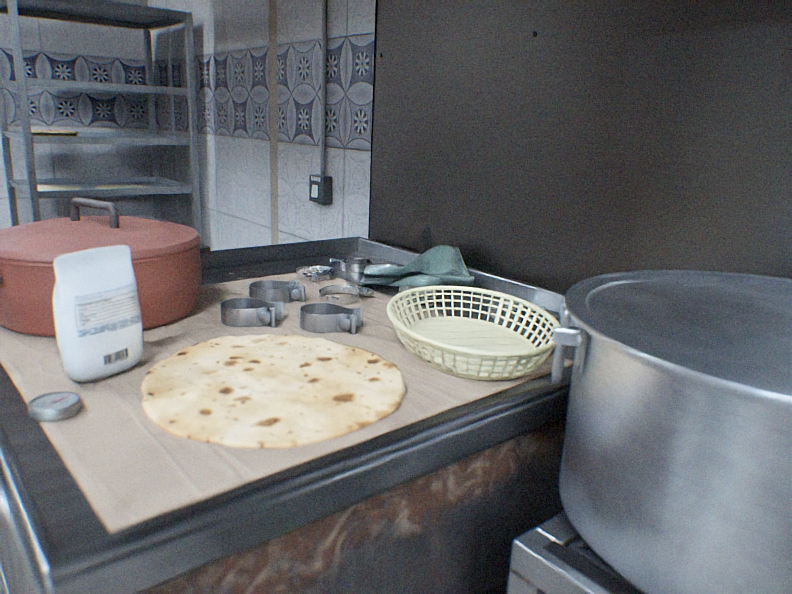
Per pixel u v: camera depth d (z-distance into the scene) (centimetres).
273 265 154.3
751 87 96.4
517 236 135.7
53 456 66.0
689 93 103.7
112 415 75.1
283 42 199.0
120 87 231.1
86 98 276.8
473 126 141.0
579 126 120.3
